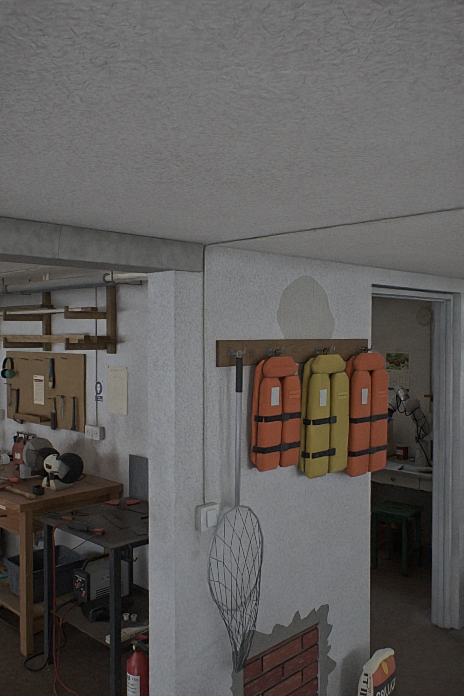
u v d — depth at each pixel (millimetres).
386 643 3713
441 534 3900
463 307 3866
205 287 2338
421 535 5431
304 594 2802
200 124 999
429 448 5366
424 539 5412
